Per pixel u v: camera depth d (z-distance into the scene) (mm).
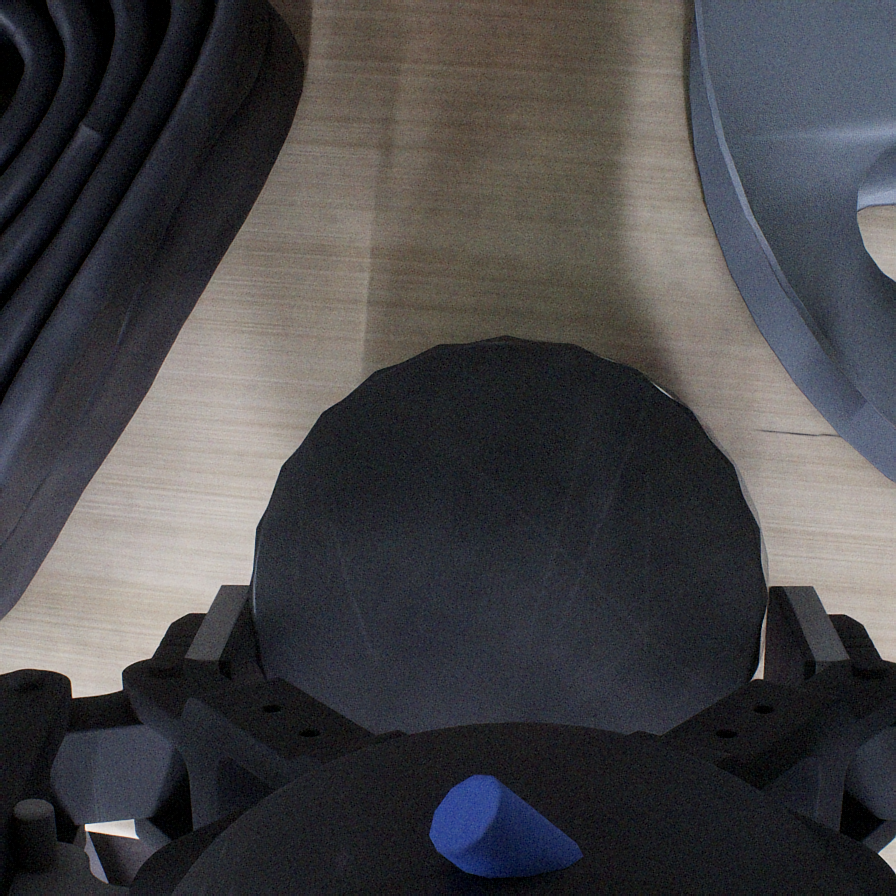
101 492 356
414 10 353
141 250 308
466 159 351
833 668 229
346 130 354
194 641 245
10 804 189
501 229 349
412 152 352
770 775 194
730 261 340
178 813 230
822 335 275
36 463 316
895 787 223
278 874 132
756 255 339
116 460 356
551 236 348
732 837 136
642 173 346
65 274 301
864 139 276
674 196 345
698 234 344
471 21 352
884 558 336
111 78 298
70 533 357
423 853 127
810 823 186
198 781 212
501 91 350
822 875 141
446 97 352
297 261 354
